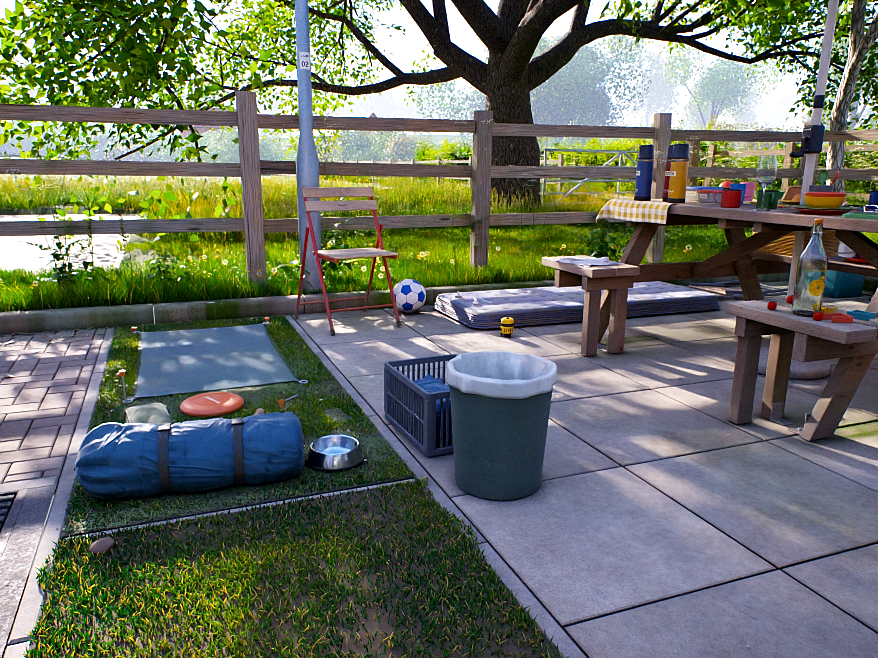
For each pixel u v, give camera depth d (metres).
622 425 2.502
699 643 1.361
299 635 1.366
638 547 1.700
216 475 1.911
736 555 1.672
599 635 1.379
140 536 1.717
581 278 3.578
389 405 2.514
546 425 1.940
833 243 3.773
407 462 2.168
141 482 1.877
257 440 1.959
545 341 3.696
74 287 4.163
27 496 1.929
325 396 2.768
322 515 1.831
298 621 1.406
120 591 1.494
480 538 1.731
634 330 3.966
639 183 3.611
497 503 1.912
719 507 1.905
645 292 4.598
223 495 1.933
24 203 11.929
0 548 1.673
